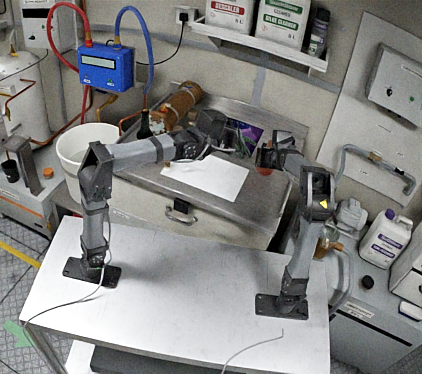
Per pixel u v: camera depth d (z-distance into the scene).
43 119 1.980
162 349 0.987
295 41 1.043
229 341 0.999
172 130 1.355
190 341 1.002
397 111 1.012
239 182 1.289
